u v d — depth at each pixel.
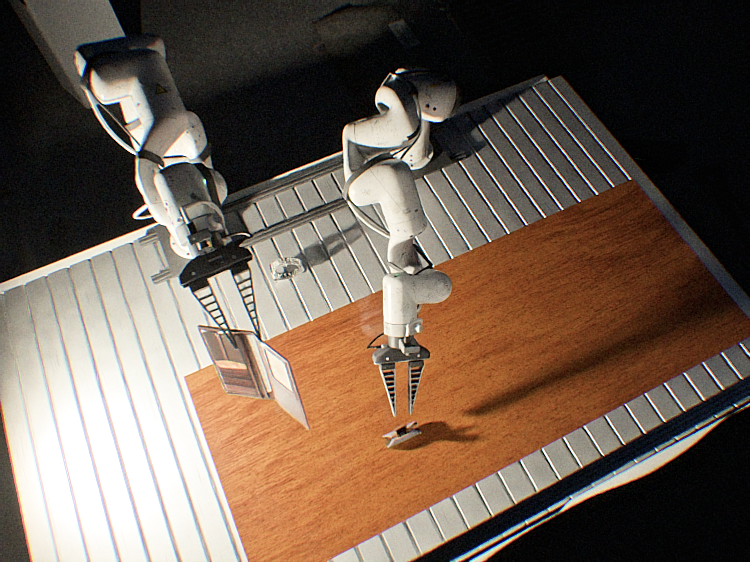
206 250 1.040
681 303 1.623
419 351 1.400
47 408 1.503
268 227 1.746
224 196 1.151
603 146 1.873
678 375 1.531
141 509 1.392
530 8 3.515
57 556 1.350
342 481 1.418
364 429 1.474
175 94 1.158
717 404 0.724
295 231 1.738
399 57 3.182
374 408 1.498
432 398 1.508
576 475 0.684
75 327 1.604
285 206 1.778
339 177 1.825
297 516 1.383
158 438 1.467
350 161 1.336
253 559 1.341
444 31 3.279
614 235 1.723
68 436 1.471
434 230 1.745
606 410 1.491
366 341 1.580
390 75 1.460
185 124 1.170
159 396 1.516
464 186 1.806
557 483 0.680
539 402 1.501
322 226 1.745
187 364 1.554
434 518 1.386
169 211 1.048
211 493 1.408
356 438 1.464
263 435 1.469
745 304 1.621
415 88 1.426
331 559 1.352
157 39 1.257
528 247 1.707
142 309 1.627
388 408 1.497
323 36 3.376
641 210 1.762
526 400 1.504
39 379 1.538
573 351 1.562
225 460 1.442
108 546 1.356
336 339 1.583
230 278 1.669
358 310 1.621
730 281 1.653
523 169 1.834
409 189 1.302
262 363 1.117
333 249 1.709
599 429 1.470
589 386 1.519
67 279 1.671
